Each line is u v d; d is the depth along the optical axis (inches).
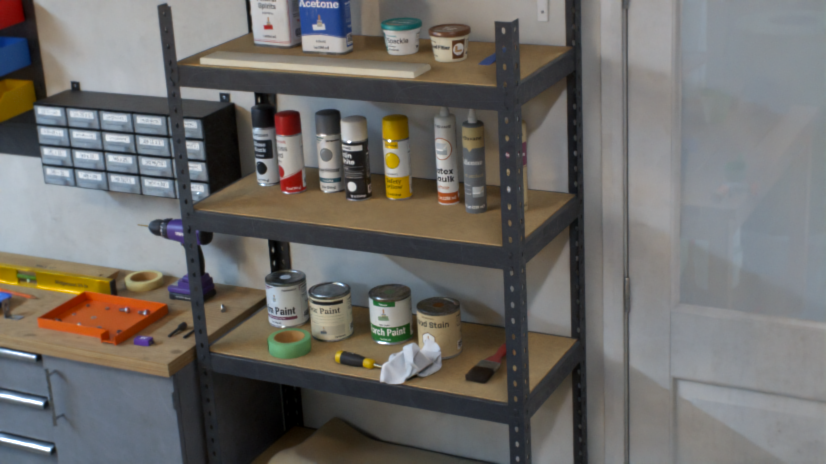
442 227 129.44
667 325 137.17
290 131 138.74
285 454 148.17
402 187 136.84
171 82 133.75
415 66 125.10
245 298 155.81
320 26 133.09
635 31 129.05
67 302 154.99
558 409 145.71
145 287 159.24
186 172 136.63
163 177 156.43
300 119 139.53
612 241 136.20
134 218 162.99
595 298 139.64
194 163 153.69
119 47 155.97
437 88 121.56
